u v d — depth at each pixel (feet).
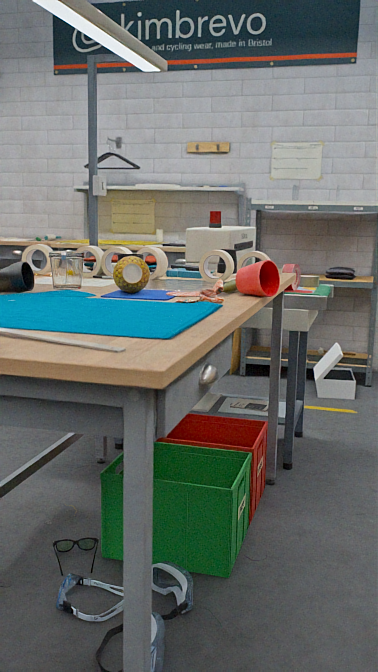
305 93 15.389
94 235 9.270
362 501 8.750
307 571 7.006
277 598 6.503
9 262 18.221
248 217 14.676
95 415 3.763
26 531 7.757
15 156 17.615
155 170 16.662
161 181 16.671
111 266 7.792
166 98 16.273
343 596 6.561
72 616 6.152
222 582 6.765
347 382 13.554
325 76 15.209
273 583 6.766
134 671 3.776
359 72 14.997
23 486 9.014
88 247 7.681
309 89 15.344
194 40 15.828
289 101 15.511
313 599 6.499
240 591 6.611
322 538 7.727
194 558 6.911
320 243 15.896
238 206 16.270
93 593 6.527
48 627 5.984
